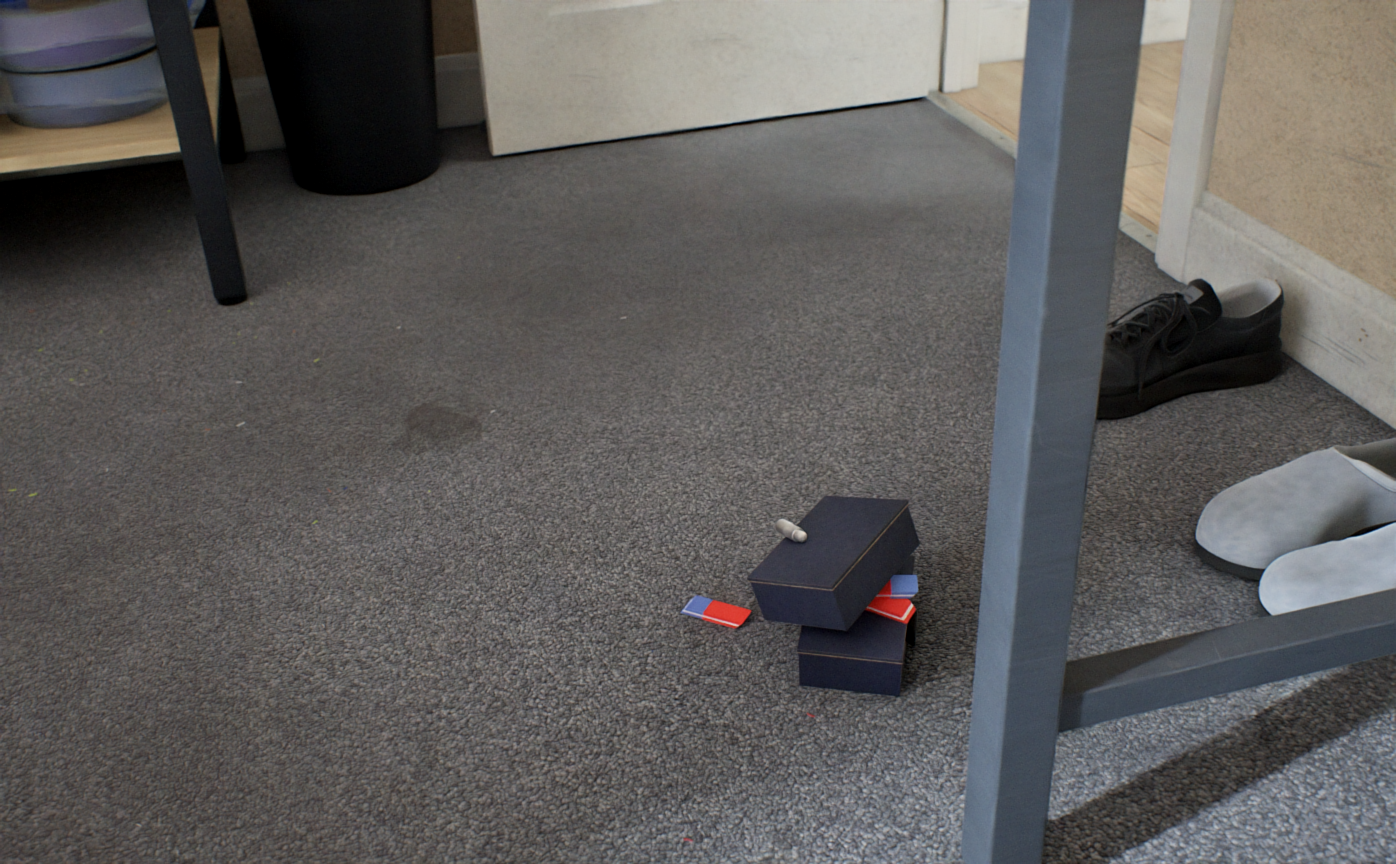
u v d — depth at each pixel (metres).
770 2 2.252
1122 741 1.052
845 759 1.046
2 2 1.735
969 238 1.893
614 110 2.257
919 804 1.004
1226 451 1.401
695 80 2.275
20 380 1.633
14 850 0.998
